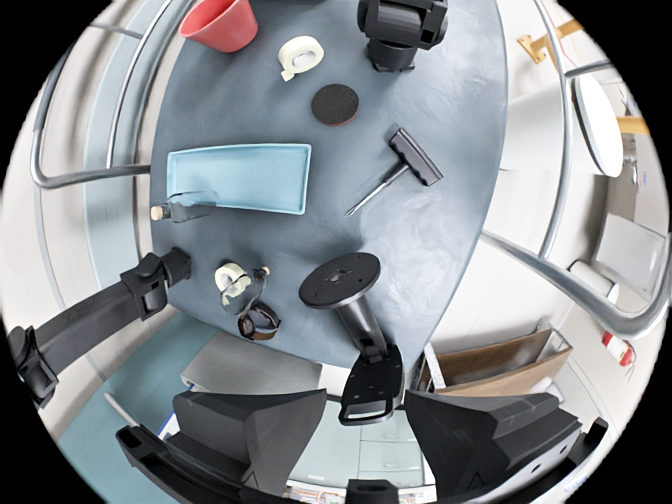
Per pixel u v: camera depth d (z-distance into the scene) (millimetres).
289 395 71
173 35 186
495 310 1073
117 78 129
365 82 199
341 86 196
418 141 219
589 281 633
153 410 253
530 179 765
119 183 281
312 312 326
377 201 254
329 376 1441
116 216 299
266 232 288
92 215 223
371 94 205
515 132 482
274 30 171
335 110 209
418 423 68
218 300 349
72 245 183
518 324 1089
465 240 254
